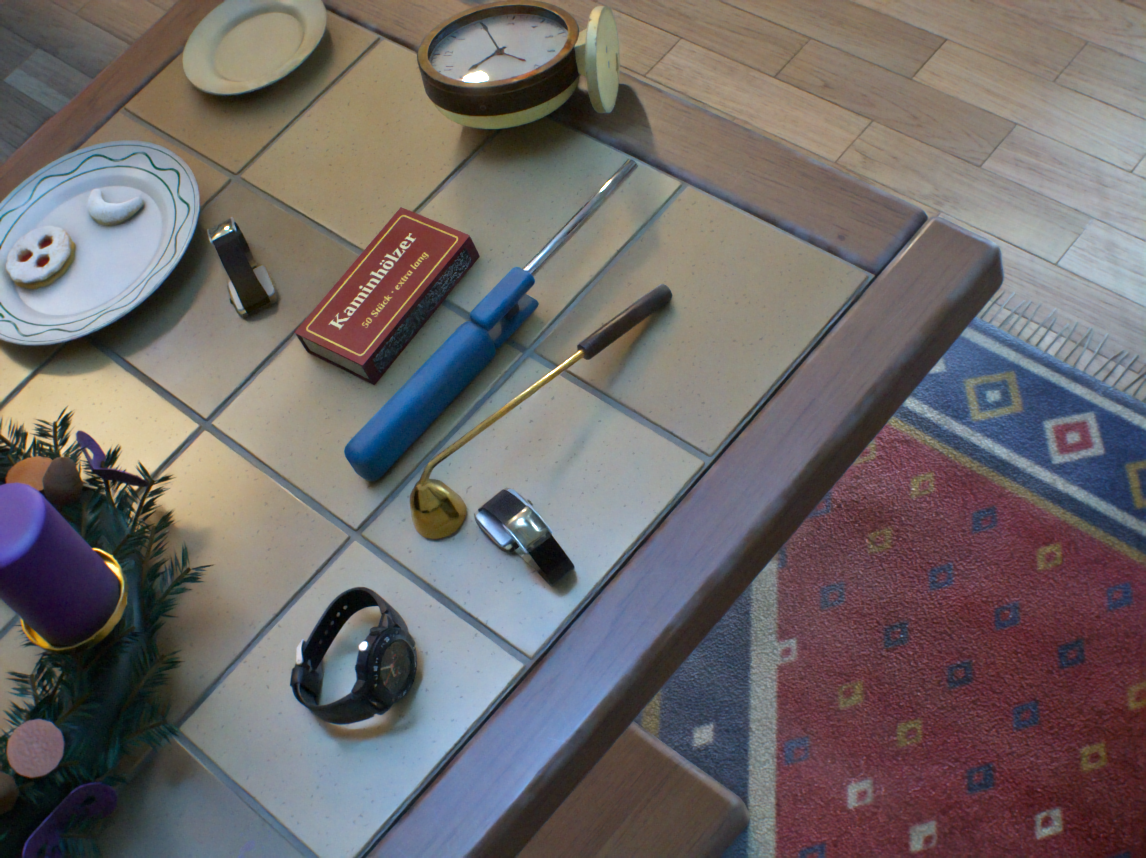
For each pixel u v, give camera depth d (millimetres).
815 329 1074
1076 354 1704
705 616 1005
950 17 1998
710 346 1089
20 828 984
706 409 1063
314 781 994
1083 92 1884
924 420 1704
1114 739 1476
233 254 1201
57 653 1000
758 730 1572
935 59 1968
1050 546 1593
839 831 1499
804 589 1639
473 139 1247
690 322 1103
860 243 1101
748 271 1113
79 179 1323
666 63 2080
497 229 1192
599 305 1131
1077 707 1501
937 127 1912
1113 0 1946
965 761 1503
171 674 1062
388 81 1307
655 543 1021
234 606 1078
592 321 1125
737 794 1544
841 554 1648
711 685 1610
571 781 978
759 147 1169
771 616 1632
